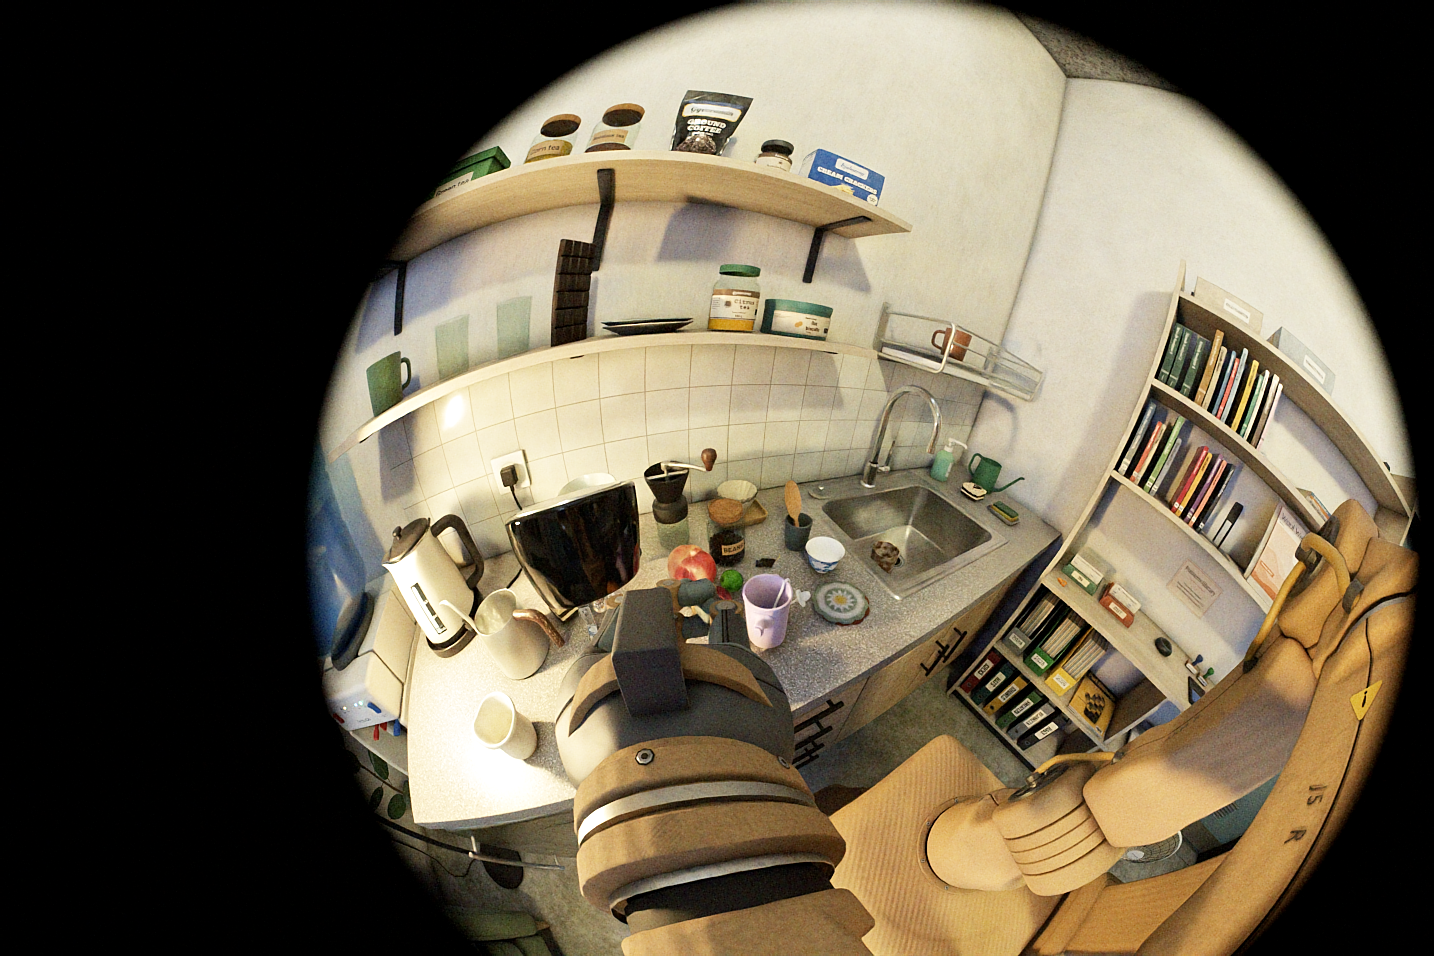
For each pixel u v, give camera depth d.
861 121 0.275
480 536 0.362
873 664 0.514
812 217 0.415
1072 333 0.873
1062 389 0.993
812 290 0.592
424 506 0.210
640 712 0.051
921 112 0.273
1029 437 1.167
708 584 0.150
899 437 1.098
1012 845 0.136
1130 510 0.902
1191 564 0.732
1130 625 0.802
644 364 0.474
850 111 0.242
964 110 0.272
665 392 0.542
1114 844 0.092
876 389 0.899
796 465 0.898
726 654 0.087
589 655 0.068
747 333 0.442
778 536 0.724
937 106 0.256
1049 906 0.152
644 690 0.051
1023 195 0.606
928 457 1.281
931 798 0.273
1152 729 0.127
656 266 0.362
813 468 0.946
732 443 0.727
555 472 0.457
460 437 0.244
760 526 0.738
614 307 0.364
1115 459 0.740
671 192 0.240
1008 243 0.759
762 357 0.632
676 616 0.145
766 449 0.801
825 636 0.539
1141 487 0.726
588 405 0.440
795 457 0.878
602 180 0.125
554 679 0.312
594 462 0.515
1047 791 0.140
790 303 0.455
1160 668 0.680
